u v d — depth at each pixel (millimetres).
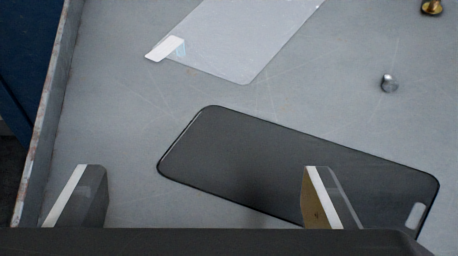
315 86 377
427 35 406
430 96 373
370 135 354
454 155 346
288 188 331
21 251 129
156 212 322
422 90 376
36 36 869
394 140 352
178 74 383
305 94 373
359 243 134
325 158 343
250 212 323
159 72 383
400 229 316
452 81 381
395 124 359
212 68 386
